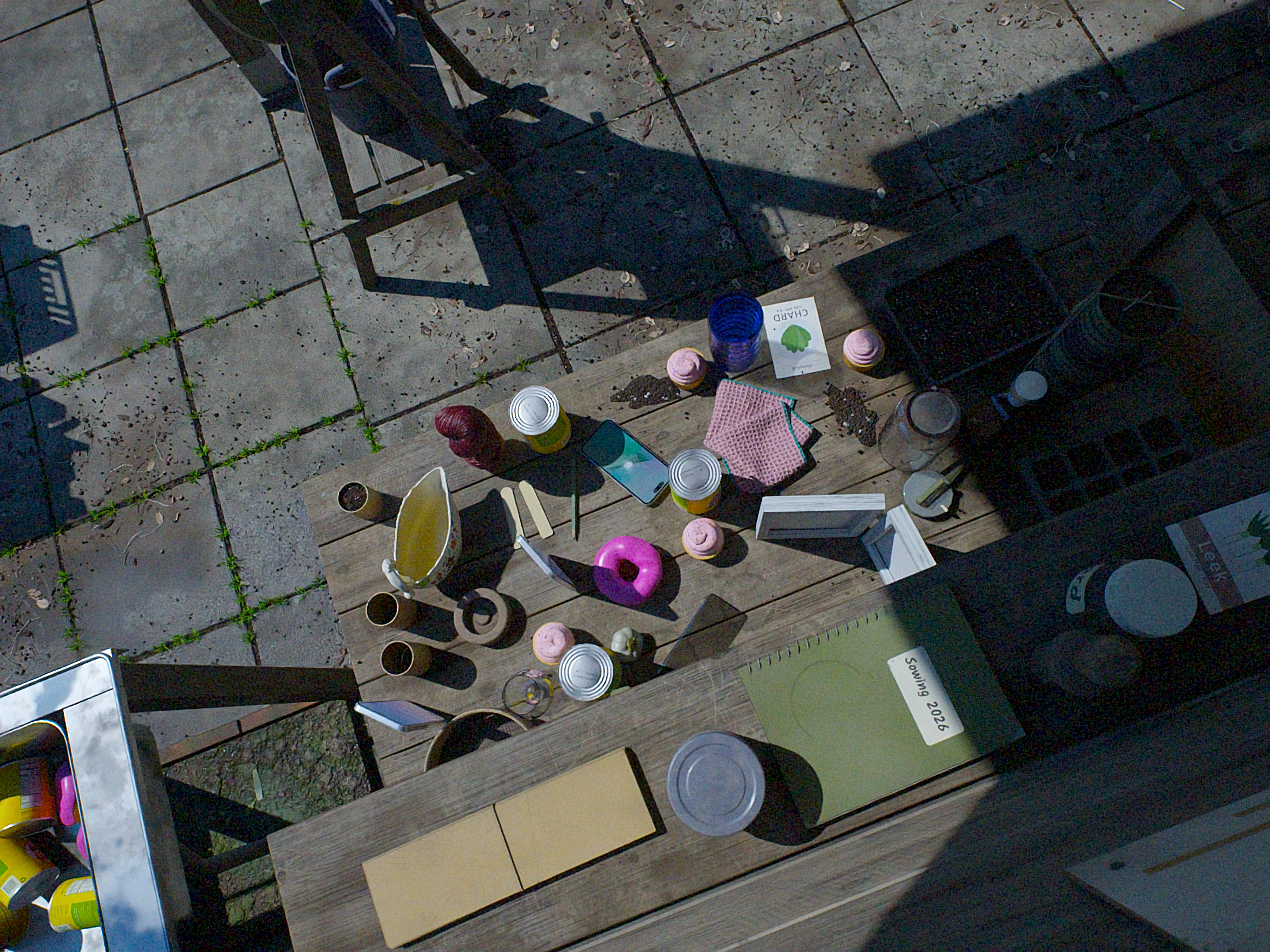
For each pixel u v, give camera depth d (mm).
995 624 726
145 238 2371
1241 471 735
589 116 2317
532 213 2216
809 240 2159
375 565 1235
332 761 1938
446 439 1271
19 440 2258
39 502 2207
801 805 696
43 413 2269
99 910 1078
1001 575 735
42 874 1247
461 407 1098
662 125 2286
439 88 1992
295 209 2344
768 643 741
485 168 1950
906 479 1184
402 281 2254
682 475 1115
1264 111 1156
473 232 2267
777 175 2214
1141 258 1347
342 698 1908
